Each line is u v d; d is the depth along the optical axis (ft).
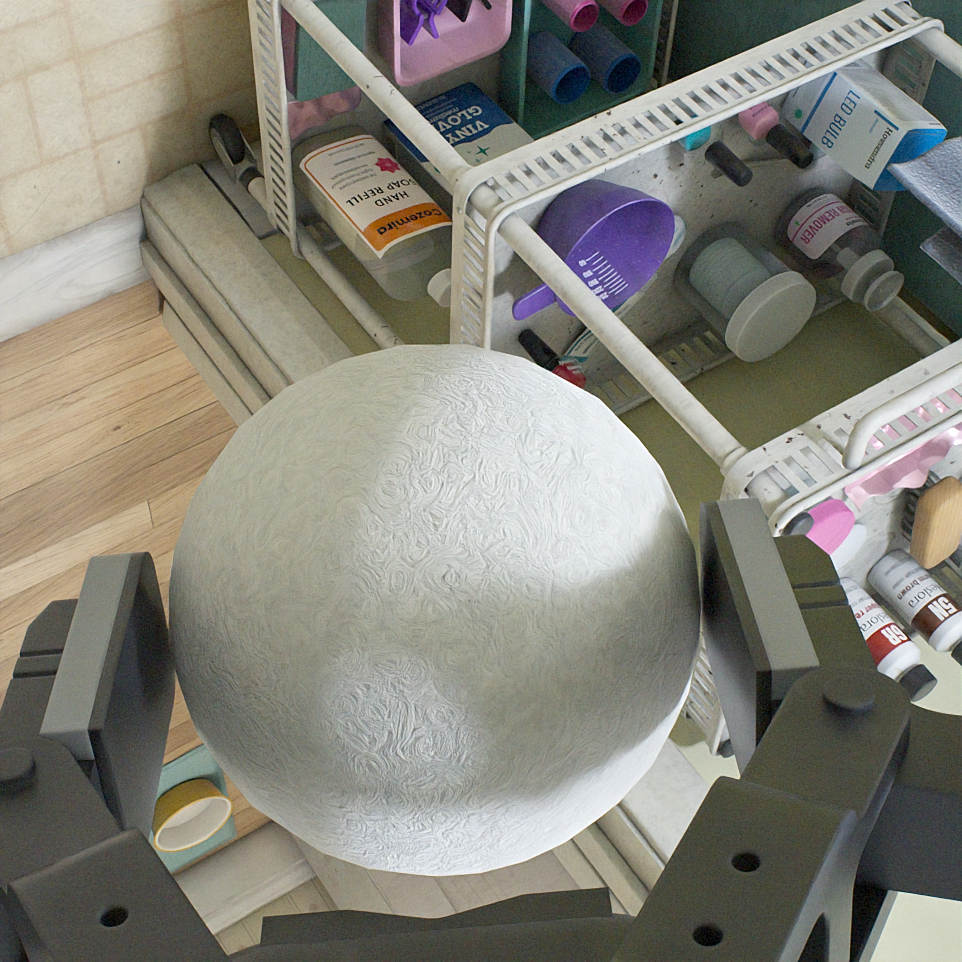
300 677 0.604
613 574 0.616
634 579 0.623
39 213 5.185
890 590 4.193
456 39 4.954
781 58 4.275
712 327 4.964
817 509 3.533
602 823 4.197
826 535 3.577
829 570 0.635
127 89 5.044
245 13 5.099
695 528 4.607
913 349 4.887
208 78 5.194
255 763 0.633
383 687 0.595
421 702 0.594
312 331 4.959
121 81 5.010
